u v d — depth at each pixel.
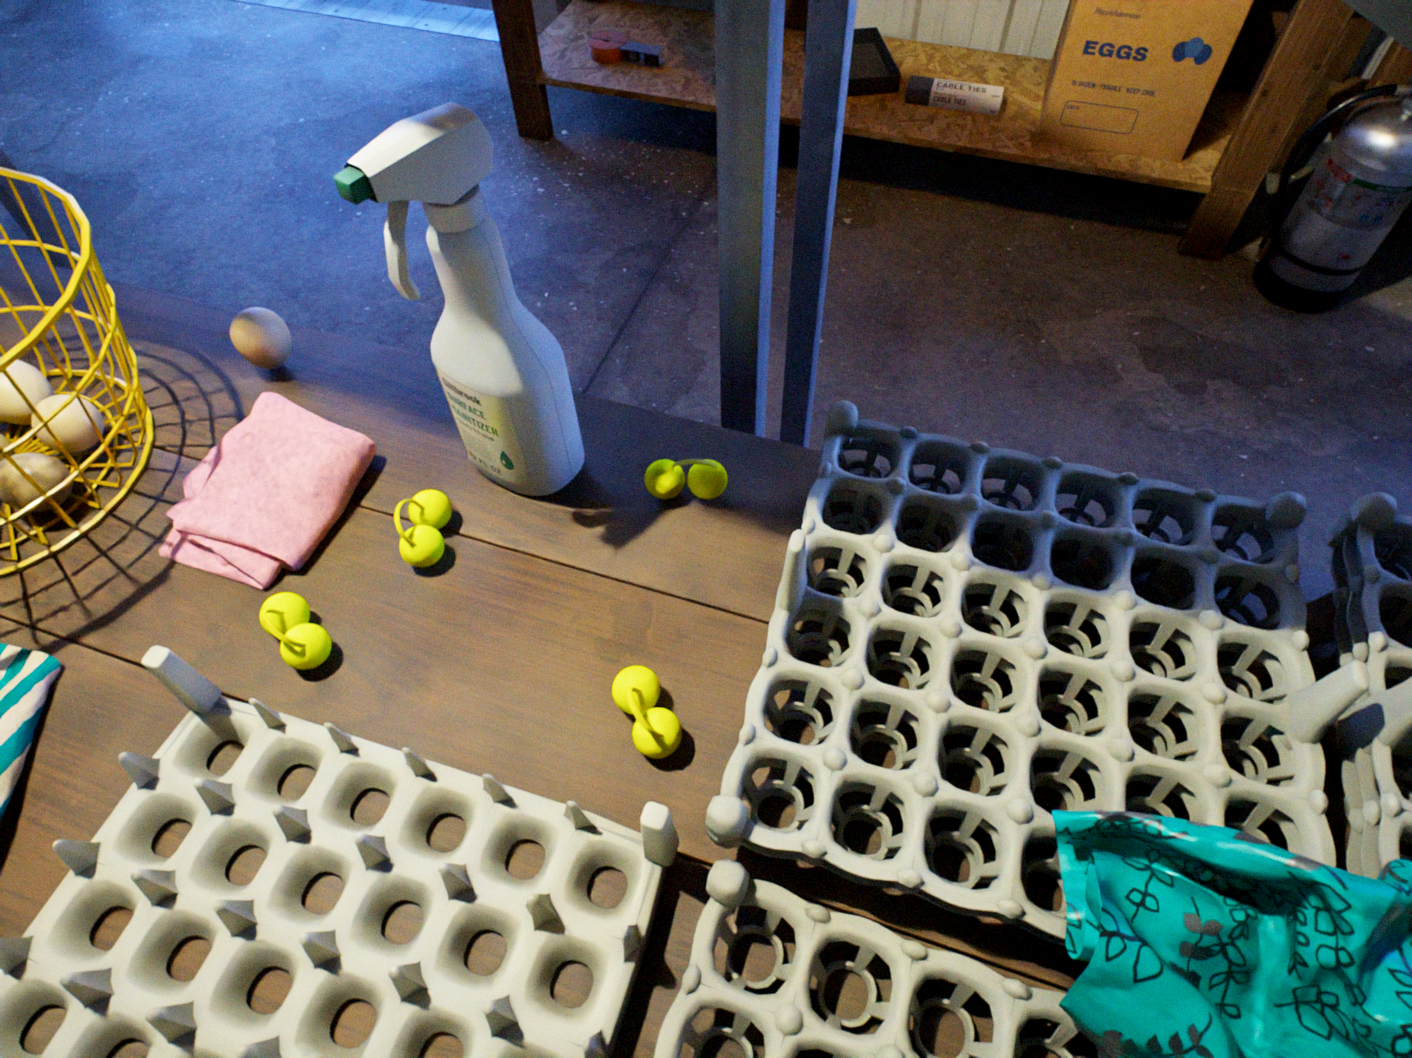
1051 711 0.551
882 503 0.598
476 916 0.470
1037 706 0.524
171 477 0.677
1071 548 0.590
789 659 0.521
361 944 0.457
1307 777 0.475
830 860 0.451
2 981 0.447
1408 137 1.591
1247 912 0.407
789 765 0.493
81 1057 0.432
